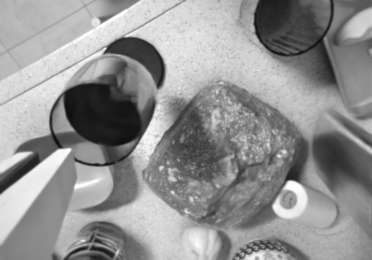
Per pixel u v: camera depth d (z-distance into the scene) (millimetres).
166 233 494
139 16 400
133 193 473
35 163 138
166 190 401
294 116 443
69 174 132
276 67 422
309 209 407
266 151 373
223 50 414
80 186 456
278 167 386
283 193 427
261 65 421
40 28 1201
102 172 453
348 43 398
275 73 425
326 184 432
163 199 417
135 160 457
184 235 470
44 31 1204
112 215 483
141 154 455
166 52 413
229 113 371
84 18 1193
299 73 425
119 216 484
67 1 1176
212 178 371
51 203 105
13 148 448
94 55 413
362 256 512
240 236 499
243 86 429
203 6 398
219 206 401
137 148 452
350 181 356
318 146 431
